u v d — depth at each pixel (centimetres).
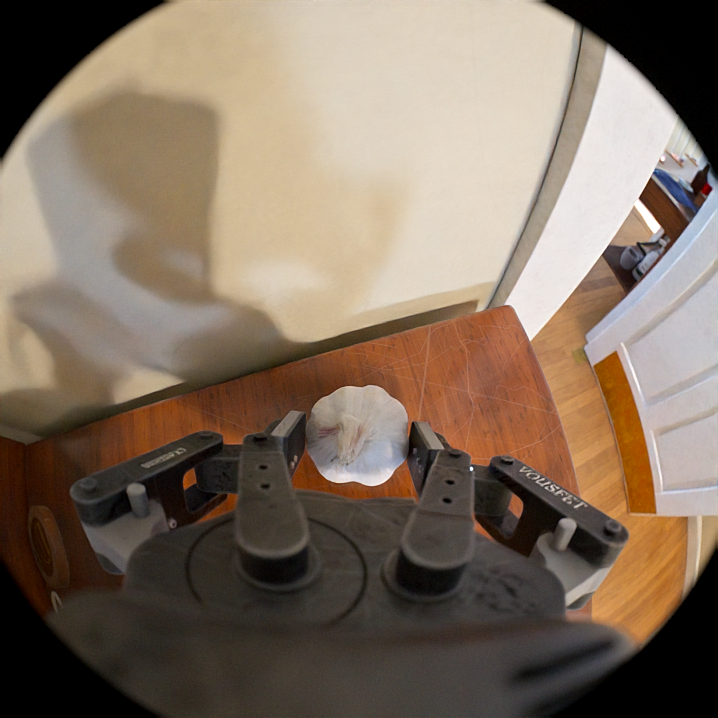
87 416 22.1
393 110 7.0
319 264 13.8
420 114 7.2
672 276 44.4
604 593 60.1
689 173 87.8
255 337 18.4
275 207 10.0
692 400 42.3
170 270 11.0
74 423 22.7
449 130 7.9
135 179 6.4
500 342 16.8
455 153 9.0
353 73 5.5
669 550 54.4
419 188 10.6
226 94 5.2
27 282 6.8
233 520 5.0
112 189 6.2
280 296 15.3
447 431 15.3
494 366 16.3
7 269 5.3
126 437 17.6
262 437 9.1
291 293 15.3
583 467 86.6
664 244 61.6
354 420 11.7
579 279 18.1
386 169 9.4
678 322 46.4
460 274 17.3
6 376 10.6
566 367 102.6
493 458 8.9
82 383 16.3
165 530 5.2
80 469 17.0
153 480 5.7
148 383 19.8
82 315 10.7
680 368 47.9
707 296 31.5
